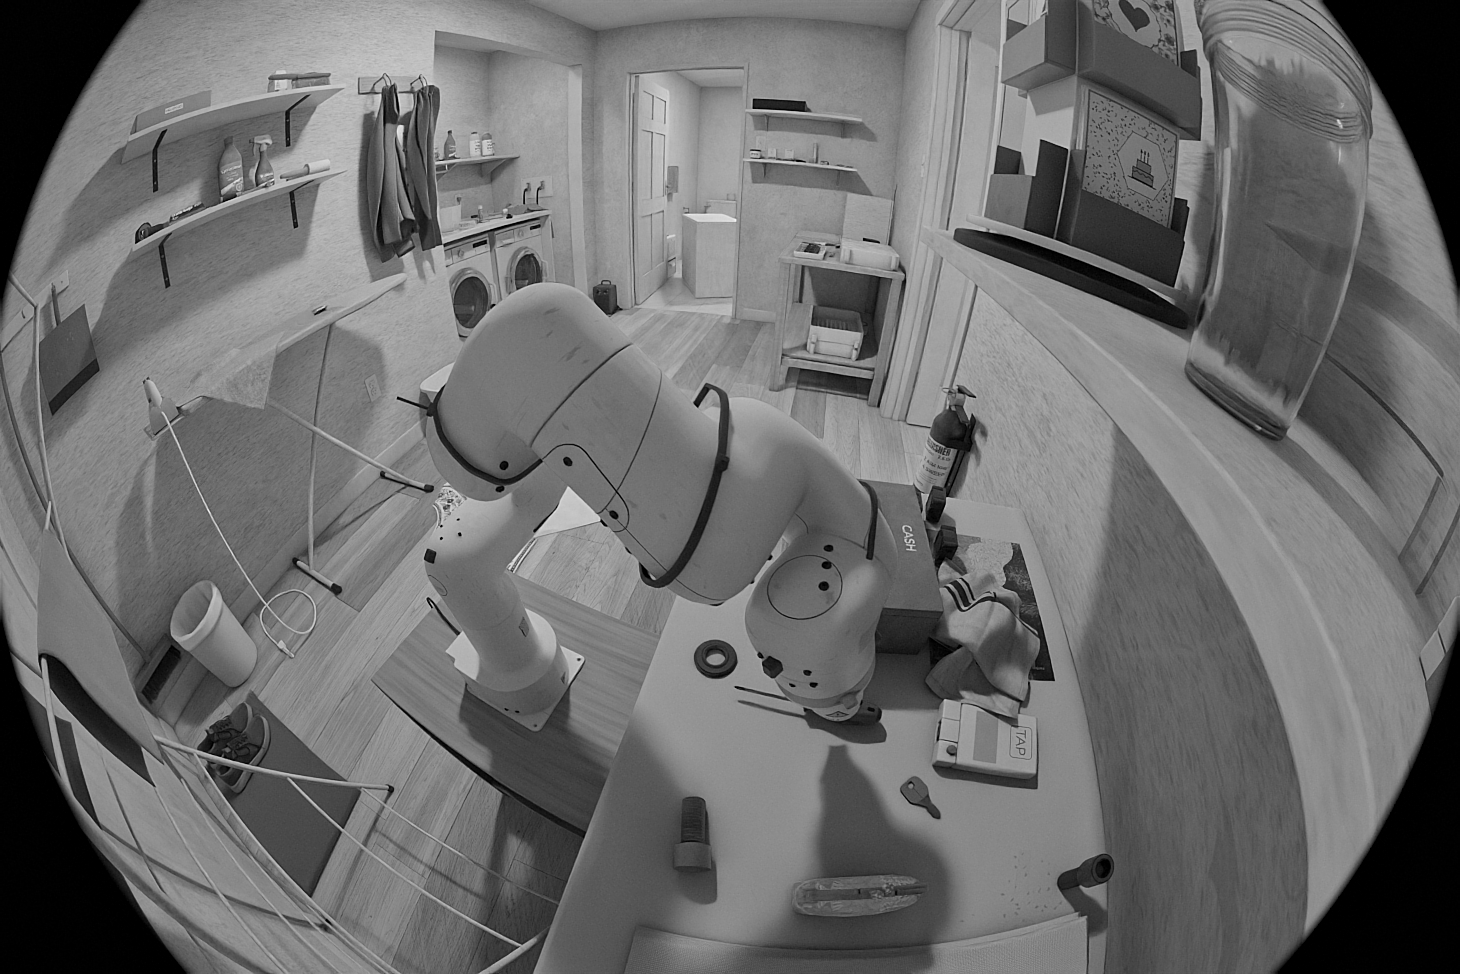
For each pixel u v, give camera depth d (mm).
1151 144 211
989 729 356
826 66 2372
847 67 2344
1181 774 200
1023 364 764
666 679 425
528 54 1995
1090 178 250
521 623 457
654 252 4024
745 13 2166
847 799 325
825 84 2455
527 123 2809
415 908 513
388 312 1664
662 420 213
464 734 457
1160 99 170
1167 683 271
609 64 2580
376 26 899
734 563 221
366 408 1649
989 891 231
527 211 2941
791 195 2991
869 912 209
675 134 4510
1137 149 219
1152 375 122
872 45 2201
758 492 229
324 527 1454
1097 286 259
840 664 235
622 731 497
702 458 218
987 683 412
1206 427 91
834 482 265
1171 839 167
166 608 623
